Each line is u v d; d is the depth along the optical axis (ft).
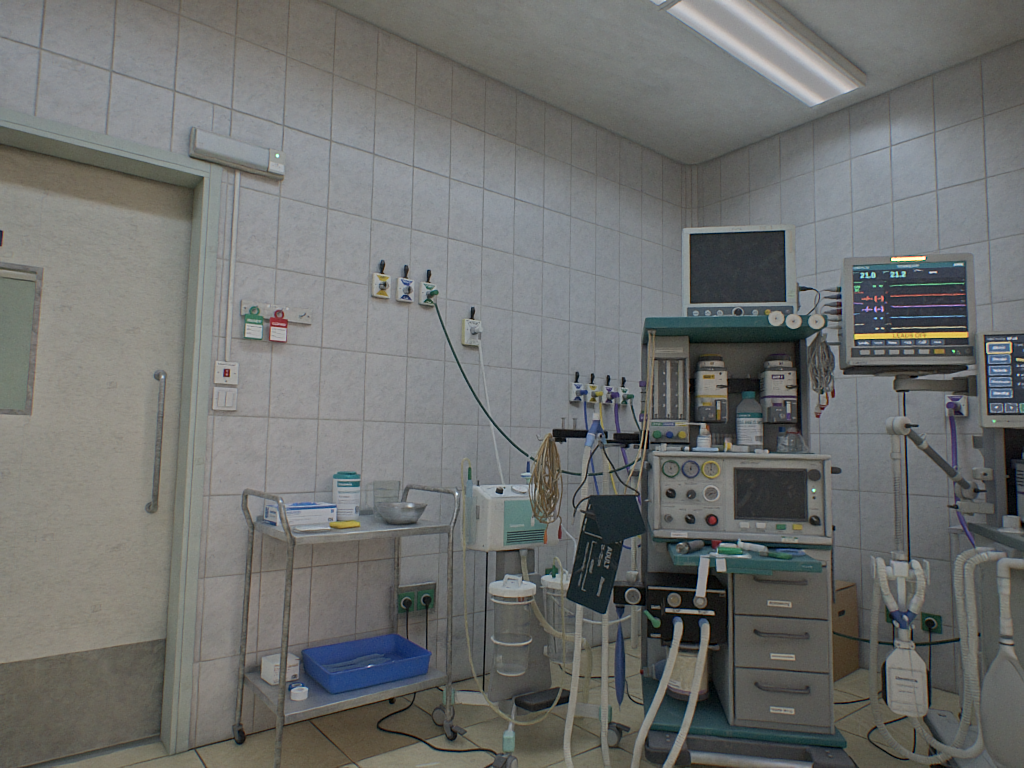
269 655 8.229
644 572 8.173
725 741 6.483
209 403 7.950
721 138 12.984
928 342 6.989
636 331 12.950
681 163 14.169
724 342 8.177
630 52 10.195
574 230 12.023
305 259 8.802
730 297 7.670
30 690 7.143
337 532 7.282
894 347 7.040
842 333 7.281
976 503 7.001
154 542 7.969
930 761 6.399
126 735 7.675
